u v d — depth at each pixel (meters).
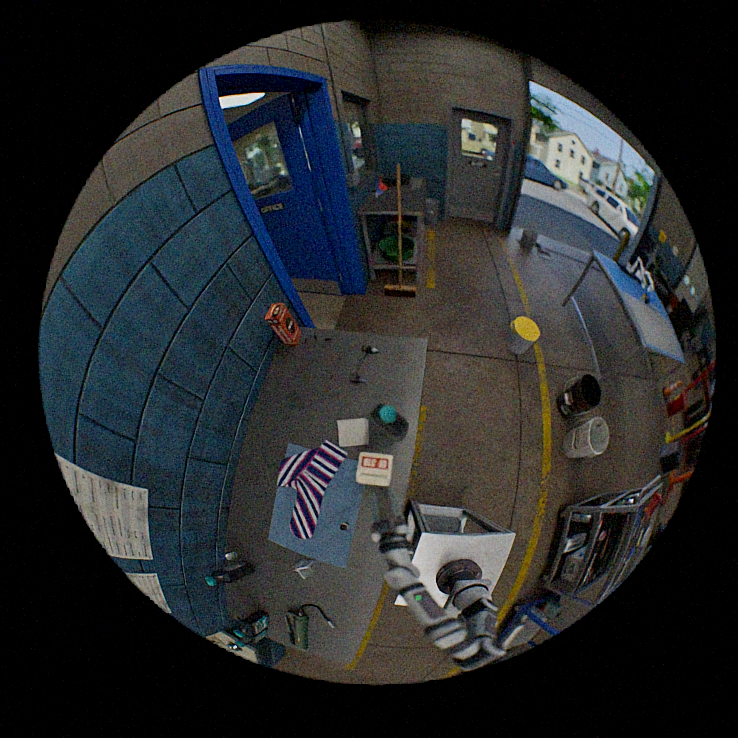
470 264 2.379
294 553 0.458
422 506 1.091
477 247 2.578
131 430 0.231
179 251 0.345
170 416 0.373
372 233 2.212
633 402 1.137
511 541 0.457
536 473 1.158
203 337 0.498
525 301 2.012
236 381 0.663
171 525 0.248
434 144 1.916
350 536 0.499
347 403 0.744
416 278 2.210
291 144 0.854
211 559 0.330
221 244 0.488
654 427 0.813
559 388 1.472
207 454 0.499
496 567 0.403
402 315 2.041
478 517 0.798
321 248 1.719
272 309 0.749
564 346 1.673
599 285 2.109
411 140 1.929
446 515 1.027
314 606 0.307
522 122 1.050
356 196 1.520
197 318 0.466
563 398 1.316
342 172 1.131
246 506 0.550
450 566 0.433
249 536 0.480
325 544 0.483
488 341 1.804
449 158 2.063
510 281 2.188
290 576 0.397
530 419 1.394
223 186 0.395
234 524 0.501
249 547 0.452
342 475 0.614
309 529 0.510
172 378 0.389
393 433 0.519
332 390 0.775
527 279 2.196
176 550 0.204
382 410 0.489
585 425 1.017
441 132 1.703
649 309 0.763
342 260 1.848
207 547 0.349
